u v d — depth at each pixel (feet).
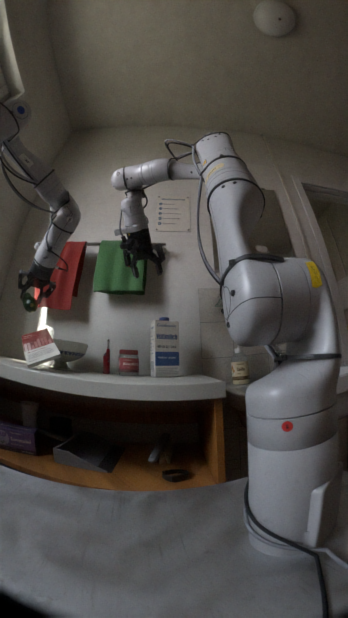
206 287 3.190
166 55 3.364
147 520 0.450
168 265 3.281
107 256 2.919
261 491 0.384
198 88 4.164
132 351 2.284
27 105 1.102
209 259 3.406
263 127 5.151
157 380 1.680
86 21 2.285
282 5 2.076
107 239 3.363
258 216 1.024
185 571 0.175
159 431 2.209
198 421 2.232
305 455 0.383
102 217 3.545
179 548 0.291
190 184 4.106
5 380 2.054
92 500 0.522
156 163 1.847
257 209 0.991
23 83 2.268
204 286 3.194
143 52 3.236
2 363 1.192
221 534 0.368
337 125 4.788
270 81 3.924
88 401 2.205
